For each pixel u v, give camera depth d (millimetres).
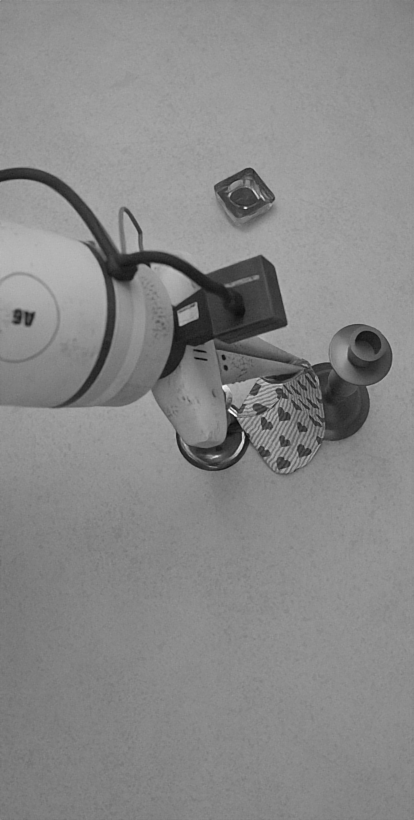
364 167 850
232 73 886
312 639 711
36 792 667
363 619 717
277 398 759
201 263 814
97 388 369
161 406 454
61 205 833
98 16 915
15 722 686
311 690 698
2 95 878
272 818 663
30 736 682
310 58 896
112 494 747
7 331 301
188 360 444
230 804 667
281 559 732
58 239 343
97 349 348
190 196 836
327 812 665
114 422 766
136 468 754
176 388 441
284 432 755
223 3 922
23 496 745
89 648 707
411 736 685
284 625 715
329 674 702
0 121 866
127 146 855
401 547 735
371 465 757
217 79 883
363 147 858
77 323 332
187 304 419
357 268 814
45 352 323
